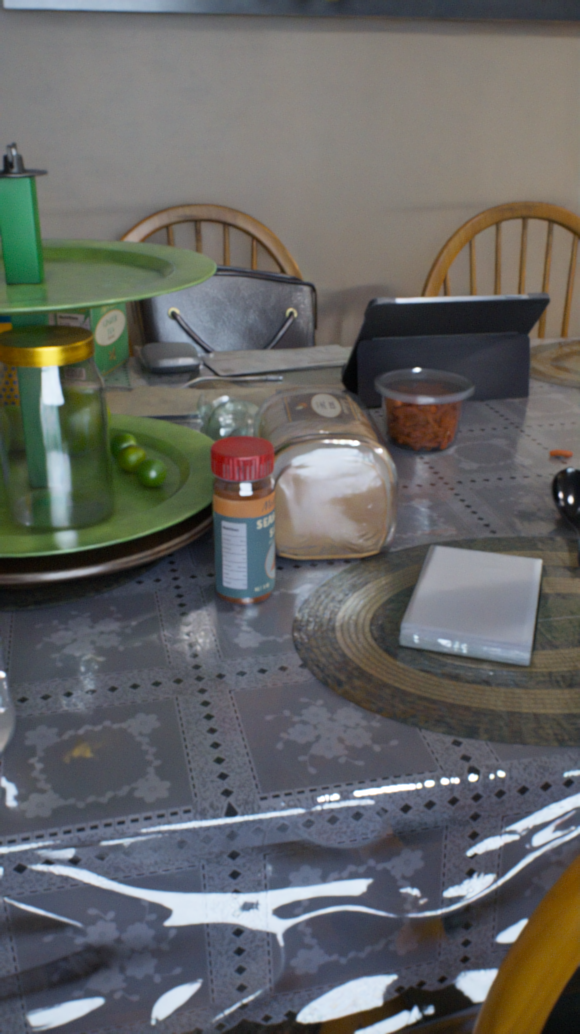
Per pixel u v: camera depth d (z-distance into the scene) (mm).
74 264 950
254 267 1885
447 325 1282
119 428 1072
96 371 1403
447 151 1991
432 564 835
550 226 1921
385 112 1925
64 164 1806
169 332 1669
